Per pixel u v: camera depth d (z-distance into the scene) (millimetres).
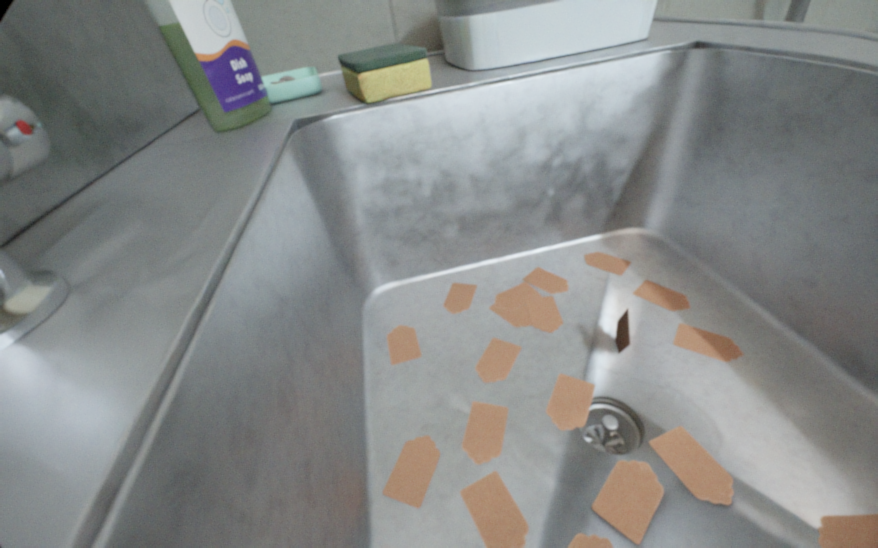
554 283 397
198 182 213
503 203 397
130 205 199
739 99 305
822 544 200
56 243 173
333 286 300
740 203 326
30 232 189
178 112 364
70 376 100
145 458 82
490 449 267
